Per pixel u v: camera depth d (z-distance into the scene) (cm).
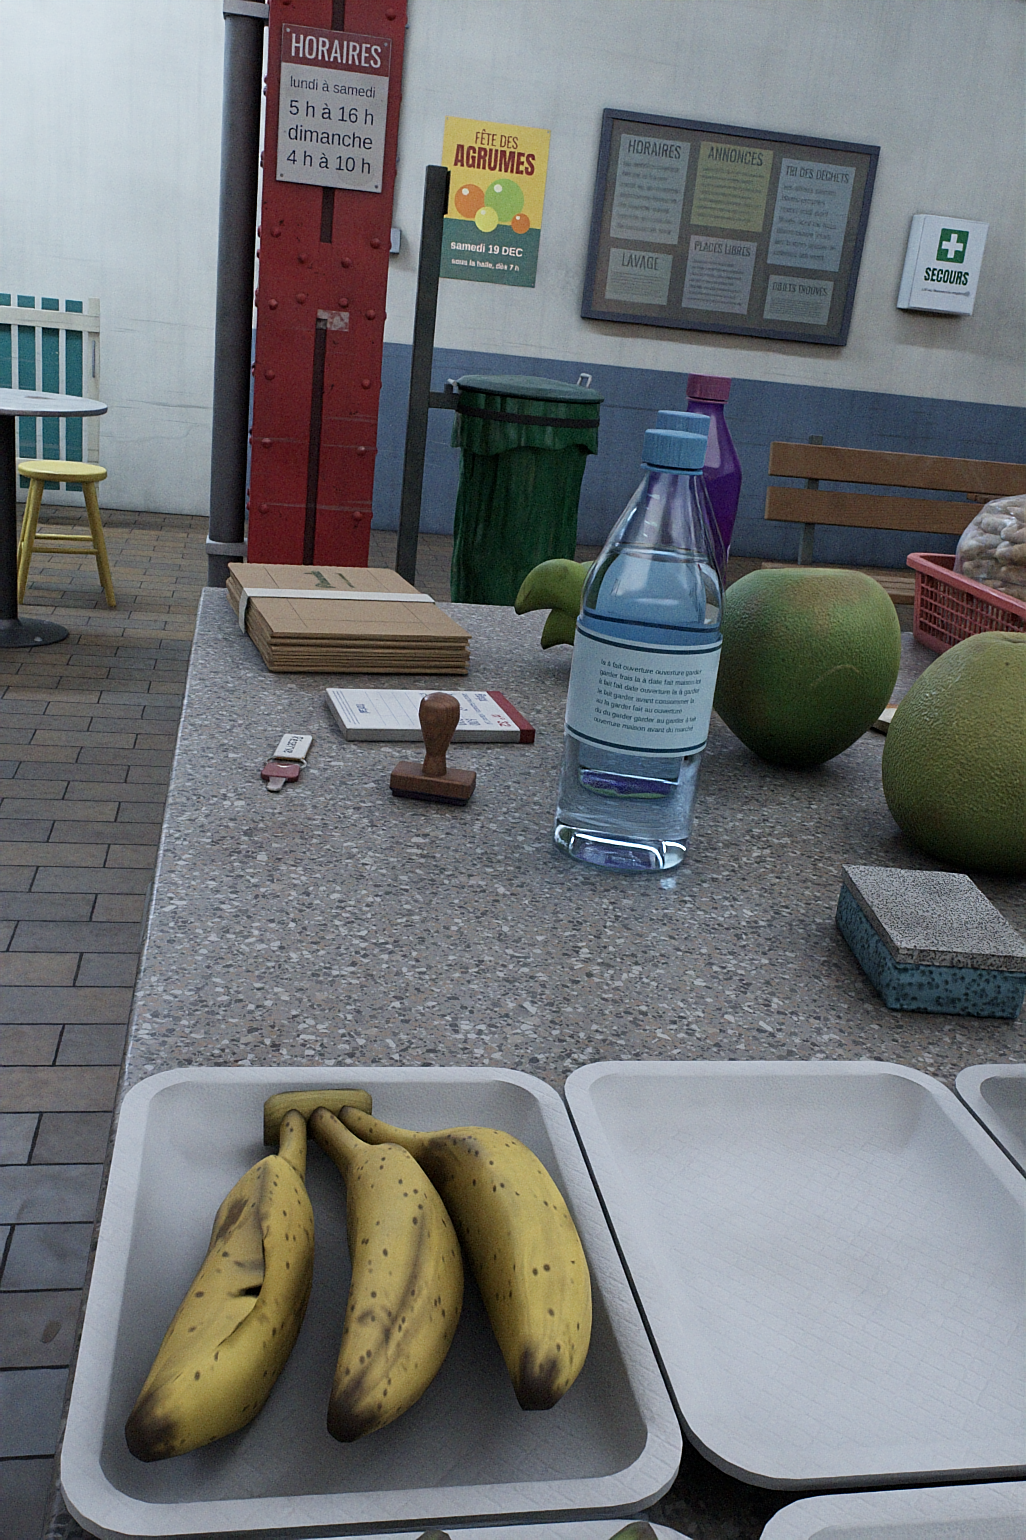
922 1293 44.6
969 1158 50.2
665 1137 51.6
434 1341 35.7
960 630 135.2
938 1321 43.4
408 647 111.0
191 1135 48.2
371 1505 32.7
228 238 331.3
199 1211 44.7
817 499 434.3
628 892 74.1
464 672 112.5
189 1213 44.6
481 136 635.6
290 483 336.8
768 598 92.7
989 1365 41.8
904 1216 48.5
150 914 65.7
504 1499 33.3
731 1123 52.7
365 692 101.7
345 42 305.6
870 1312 43.5
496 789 87.5
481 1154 42.5
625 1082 52.5
